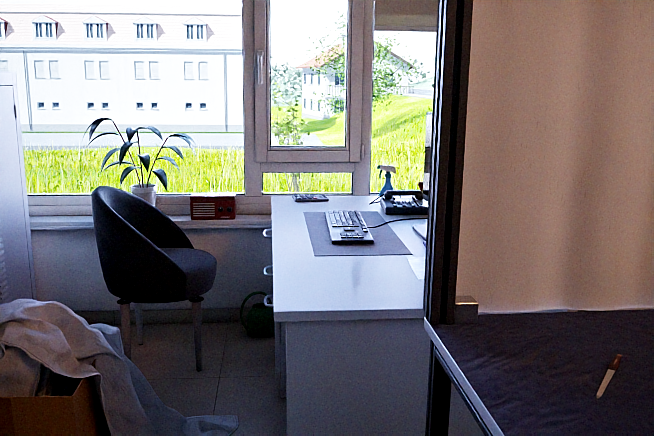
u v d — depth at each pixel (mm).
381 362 1465
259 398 2441
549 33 948
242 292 3184
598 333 958
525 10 938
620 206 1018
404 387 1485
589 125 988
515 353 885
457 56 905
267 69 2989
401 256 1828
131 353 2823
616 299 1057
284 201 2630
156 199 3090
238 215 3123
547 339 934
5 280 2305
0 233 2260
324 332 1435
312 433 1490
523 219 1010
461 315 989
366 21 2993
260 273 3170
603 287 1047
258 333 3006
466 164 987
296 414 1475
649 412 726
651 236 1044
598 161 999
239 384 2551
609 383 797
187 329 3104
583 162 1002
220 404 2391
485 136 979
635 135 996
